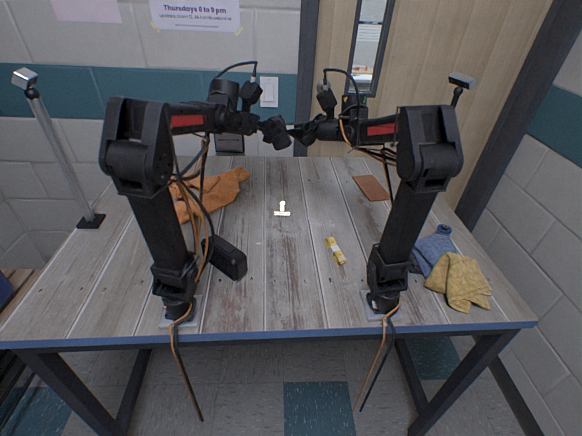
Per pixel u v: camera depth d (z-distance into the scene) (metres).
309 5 1.027
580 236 1.097
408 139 0.475
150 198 0.457
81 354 1.506
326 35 1.197
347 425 1.317
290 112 1.261
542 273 1.251
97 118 1.248
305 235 0.916
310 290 0.755
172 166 0.474
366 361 1.543
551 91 1.220
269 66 1.150
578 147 1.109
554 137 1.205
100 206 0.981
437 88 1.339
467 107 1.396
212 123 0.621
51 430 1.255
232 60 1.133
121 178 0.450
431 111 0.493
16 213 1.524
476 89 1.348
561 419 1.162
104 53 1.103
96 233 0.881
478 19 1.183
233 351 1.553
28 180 1.411
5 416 1.162
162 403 1.352
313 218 0.982
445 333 0.743
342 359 1.545
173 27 1.061
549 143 1.226
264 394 1.400
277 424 1.308
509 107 1.369
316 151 1.504
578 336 1.101
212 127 0.624
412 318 0.705
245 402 1.370
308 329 0.673
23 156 1.337
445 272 0.762
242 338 0.676
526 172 1.337
